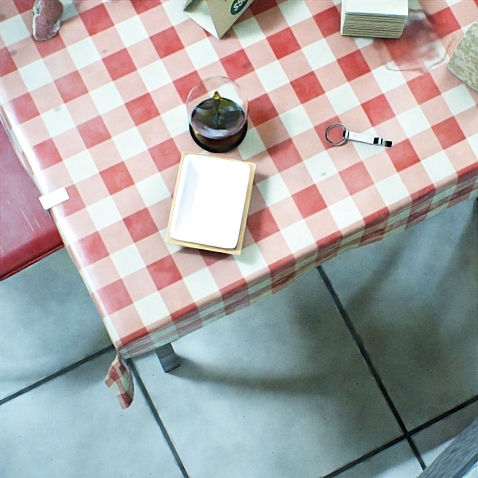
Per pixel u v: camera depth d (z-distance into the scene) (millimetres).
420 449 2356
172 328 1665
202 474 2322
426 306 2417
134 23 1714
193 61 1707
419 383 2384
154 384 2353
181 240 1613
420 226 2451
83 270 1635
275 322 2392
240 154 1682
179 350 2369
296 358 2380
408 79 1720
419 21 1740
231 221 1625
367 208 1677
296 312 2399
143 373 2356
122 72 1697
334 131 1697
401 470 2346
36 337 2358
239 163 1627
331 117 1701
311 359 2381
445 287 2428
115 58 1701
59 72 1692
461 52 1658
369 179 1685
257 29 1723
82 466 2312
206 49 1712
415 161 1695
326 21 1732
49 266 2389
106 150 1672
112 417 2334
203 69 1705
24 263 1939
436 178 1692
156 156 1675
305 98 1705
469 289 2430
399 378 2383
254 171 1641
